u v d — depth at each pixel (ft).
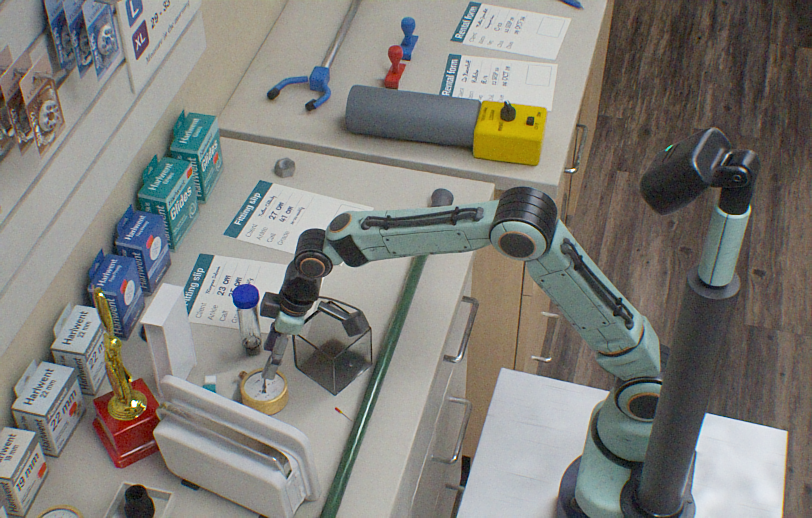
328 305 4.998
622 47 12.464
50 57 4.787
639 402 4.775
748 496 5.628
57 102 4.482
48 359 5.381
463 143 6.573
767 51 12.380
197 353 5.616
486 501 5.610
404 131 6.592
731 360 9.445
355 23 7.555
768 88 11.938
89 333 5.315
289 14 7.630
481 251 7.021
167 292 5.203
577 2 7.645
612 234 10.471
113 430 5.055
